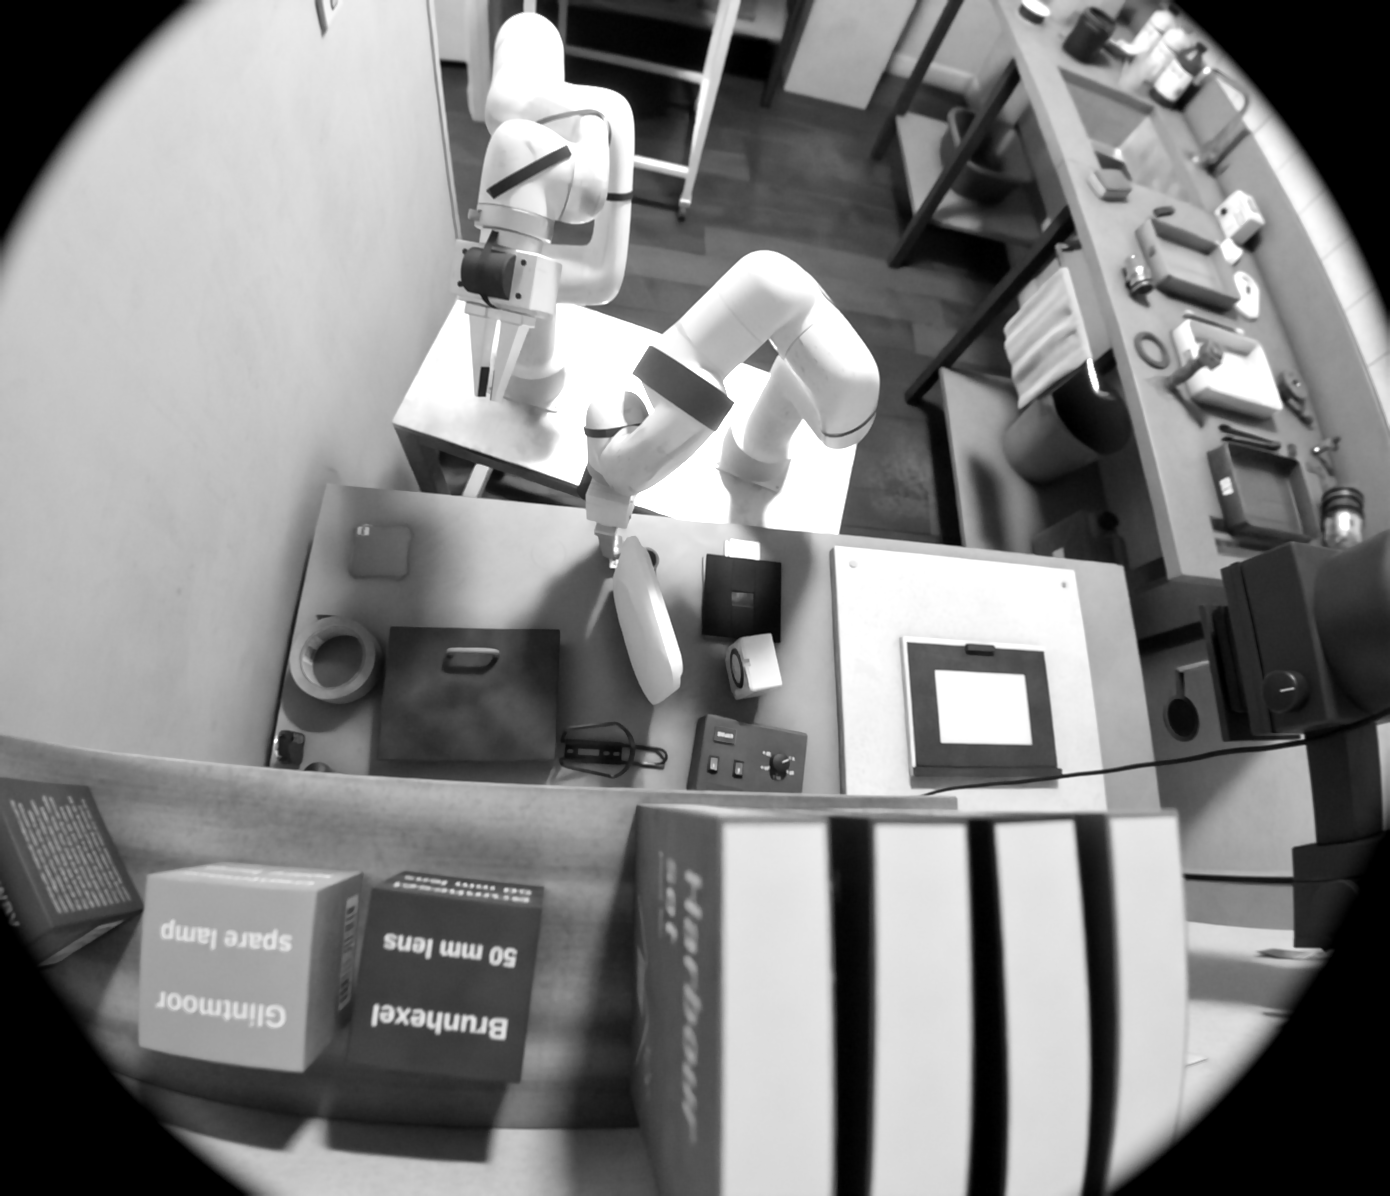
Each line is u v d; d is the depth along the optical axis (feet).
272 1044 0.877
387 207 3.876
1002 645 3.382
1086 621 3.664
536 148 1.912
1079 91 5.336
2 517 1.295
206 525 2.278
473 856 1.269
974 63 9.109
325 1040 0.982
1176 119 5.344
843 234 7.940
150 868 1.142
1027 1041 0.662
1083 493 6.415
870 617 3.335
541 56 2.100
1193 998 1.751
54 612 1.513
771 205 7.874
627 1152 1.065
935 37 6.851
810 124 8.557
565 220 2.112
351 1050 0.924
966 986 0.671
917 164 7.604
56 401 1.444
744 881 0.668
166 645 2.070
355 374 3.723
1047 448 5.809
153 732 2.009
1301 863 1.492
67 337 1.447
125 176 1.536
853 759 3.084
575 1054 1.186
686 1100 0.723
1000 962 0.687
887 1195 0.587
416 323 4.930
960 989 0.669
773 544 3.447
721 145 8.081
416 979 0.976
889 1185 0.591
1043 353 4.575
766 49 8.992
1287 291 4.494
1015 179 7.137
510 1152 1.036
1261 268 4.732
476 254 2.002
